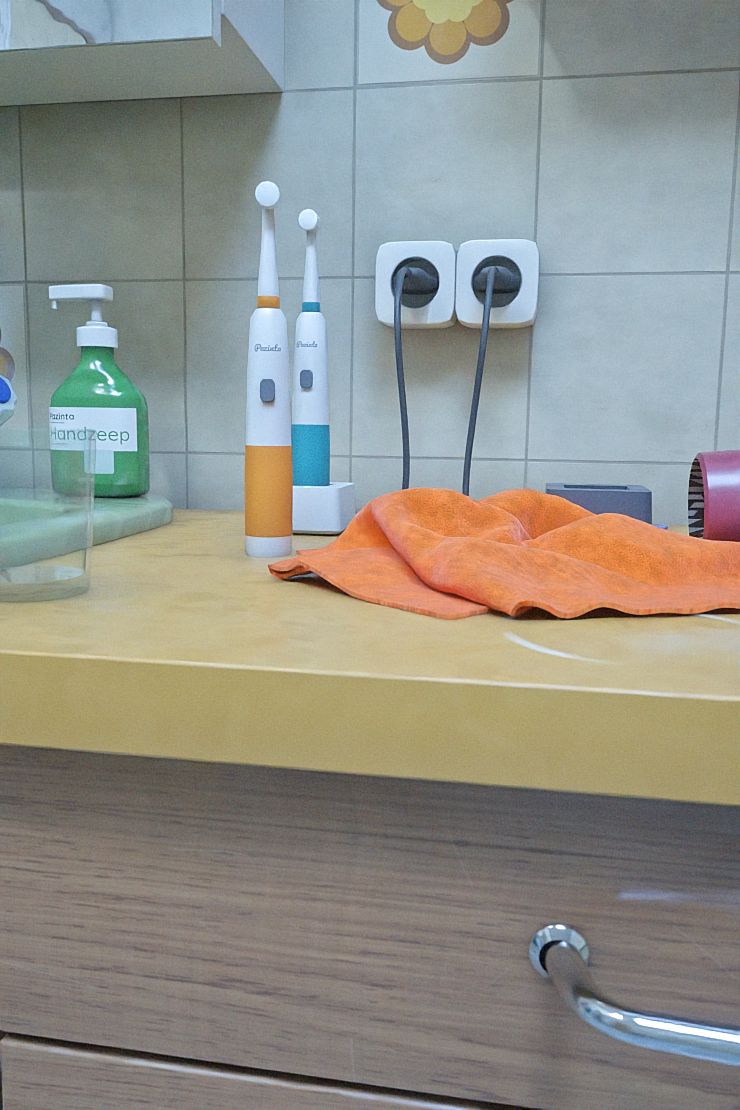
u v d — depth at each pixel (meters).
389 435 0.789
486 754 0.297
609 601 0.389
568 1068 0.327
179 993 0.351
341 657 0.320
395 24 0.740
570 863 0.316
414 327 0.762
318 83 0.758
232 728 0.312
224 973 0.346
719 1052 0.269
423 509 0.477
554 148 0.732
